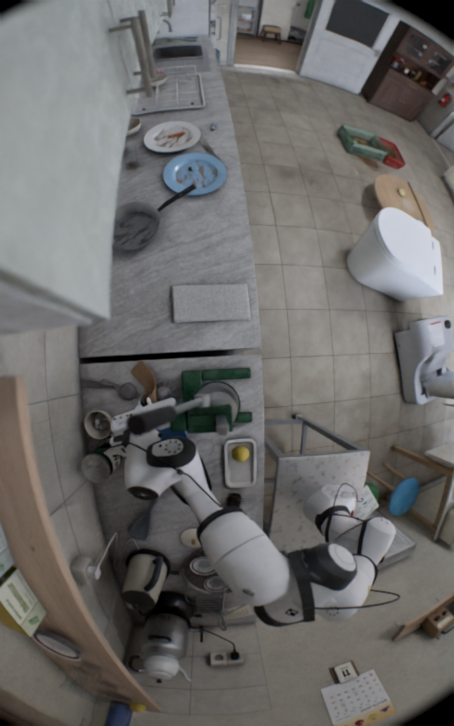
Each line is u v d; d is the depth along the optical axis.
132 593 0.583
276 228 1.700
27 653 0.184
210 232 0.799
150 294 0.799
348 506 0.727
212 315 0.788
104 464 0.670
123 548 0.799
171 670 0.405
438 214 1.699
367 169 1.699
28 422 0.243
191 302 0.789
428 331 1.339
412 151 1.699
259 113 1.699
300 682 0.371
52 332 0.637
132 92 0.208
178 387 0.799
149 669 0.398
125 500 0.799
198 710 0.276
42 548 0.229
